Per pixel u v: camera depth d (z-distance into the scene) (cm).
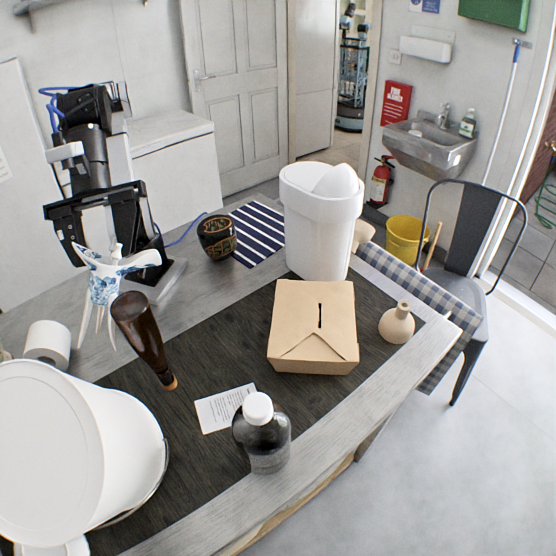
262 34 211.4
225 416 49.9
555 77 110.6
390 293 69.0
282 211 93.1
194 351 59.3
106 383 53.7
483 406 134.5
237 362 57.5
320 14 245.8
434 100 163.1
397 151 164.2
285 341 52.7
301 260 69.3
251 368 56.6
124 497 27.3
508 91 121.1
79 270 166.9
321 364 51.5
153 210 182.1
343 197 55.6
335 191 55.1
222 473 43.0
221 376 55.4
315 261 66.1
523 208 113.2
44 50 139.9
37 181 128.4
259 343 60.5
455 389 130.3
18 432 22.4
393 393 52.0
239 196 277.6
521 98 123.4
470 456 117.7
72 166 33.4
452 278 137.5
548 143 229.2
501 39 115.4
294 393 52.8
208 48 194.7
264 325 63.6
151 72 191.4
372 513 105.5
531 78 114.2
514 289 189.3
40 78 147.9
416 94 170.1
